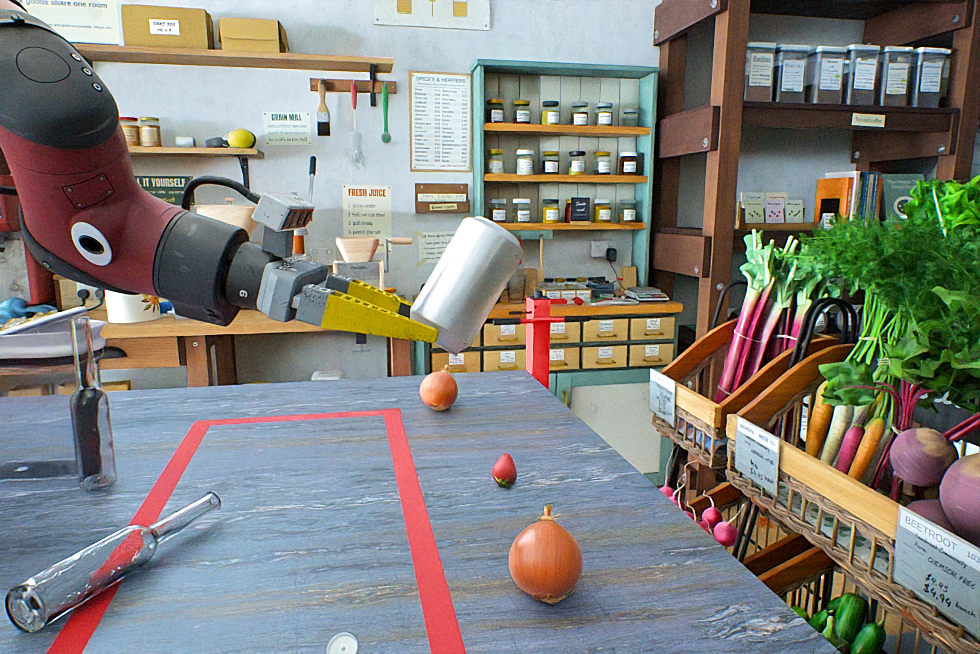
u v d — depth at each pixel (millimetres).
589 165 2989
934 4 2735
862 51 2584
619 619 664
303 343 2898
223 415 1311
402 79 2775
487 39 2813
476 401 1408
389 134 2755
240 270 562
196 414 1317
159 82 2599
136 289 568
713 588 718
